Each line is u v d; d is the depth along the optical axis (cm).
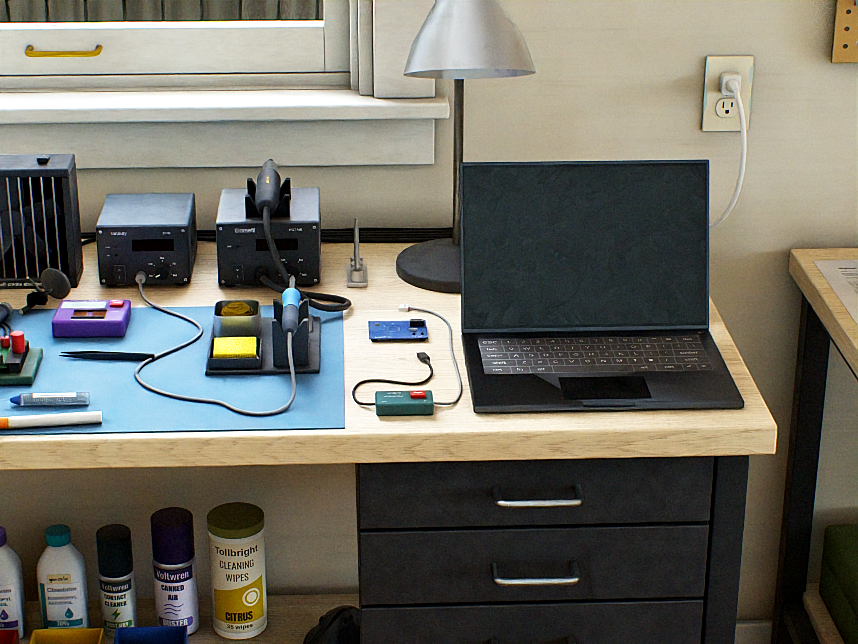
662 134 266.7
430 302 242.3
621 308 230.3
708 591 220.7
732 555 218.9
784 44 262.4
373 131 262.8
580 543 216.1
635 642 222.0
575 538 215.8
